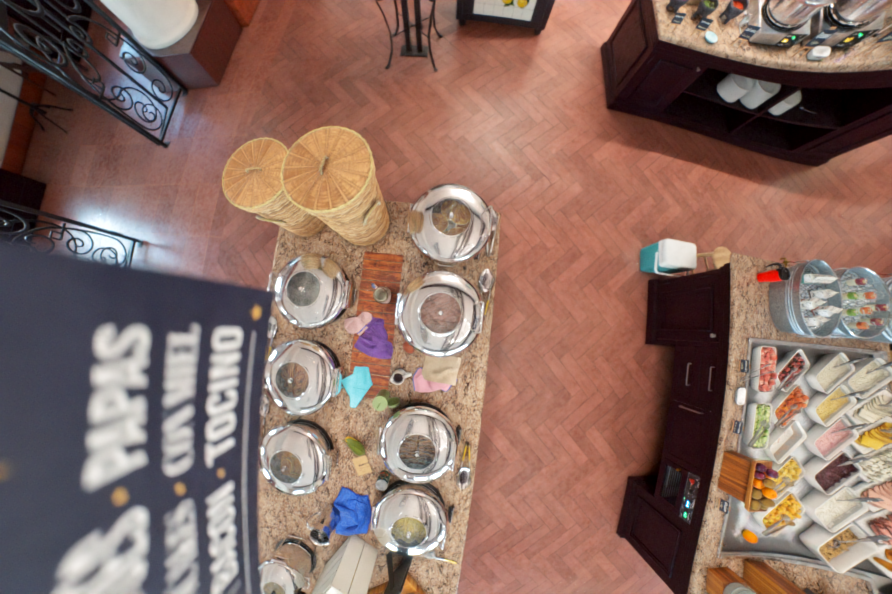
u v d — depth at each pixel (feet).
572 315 7.757
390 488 4.512
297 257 4.322
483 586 7.117
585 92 8.340
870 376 4.490
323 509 4.334
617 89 7.690
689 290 6.242
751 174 8.132
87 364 0.651
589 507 7.305
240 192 3.247
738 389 4.534
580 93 8.335
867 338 4.110
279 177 3.260
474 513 7.325
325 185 3.003
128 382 0.794
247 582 1.435
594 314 7.756
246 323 1.495
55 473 0.583
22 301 0.512
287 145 8.213
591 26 8.606
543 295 7.805
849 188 8.096
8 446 0.516
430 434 3.996
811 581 4.275
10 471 0.524
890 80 5.612
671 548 5.222
